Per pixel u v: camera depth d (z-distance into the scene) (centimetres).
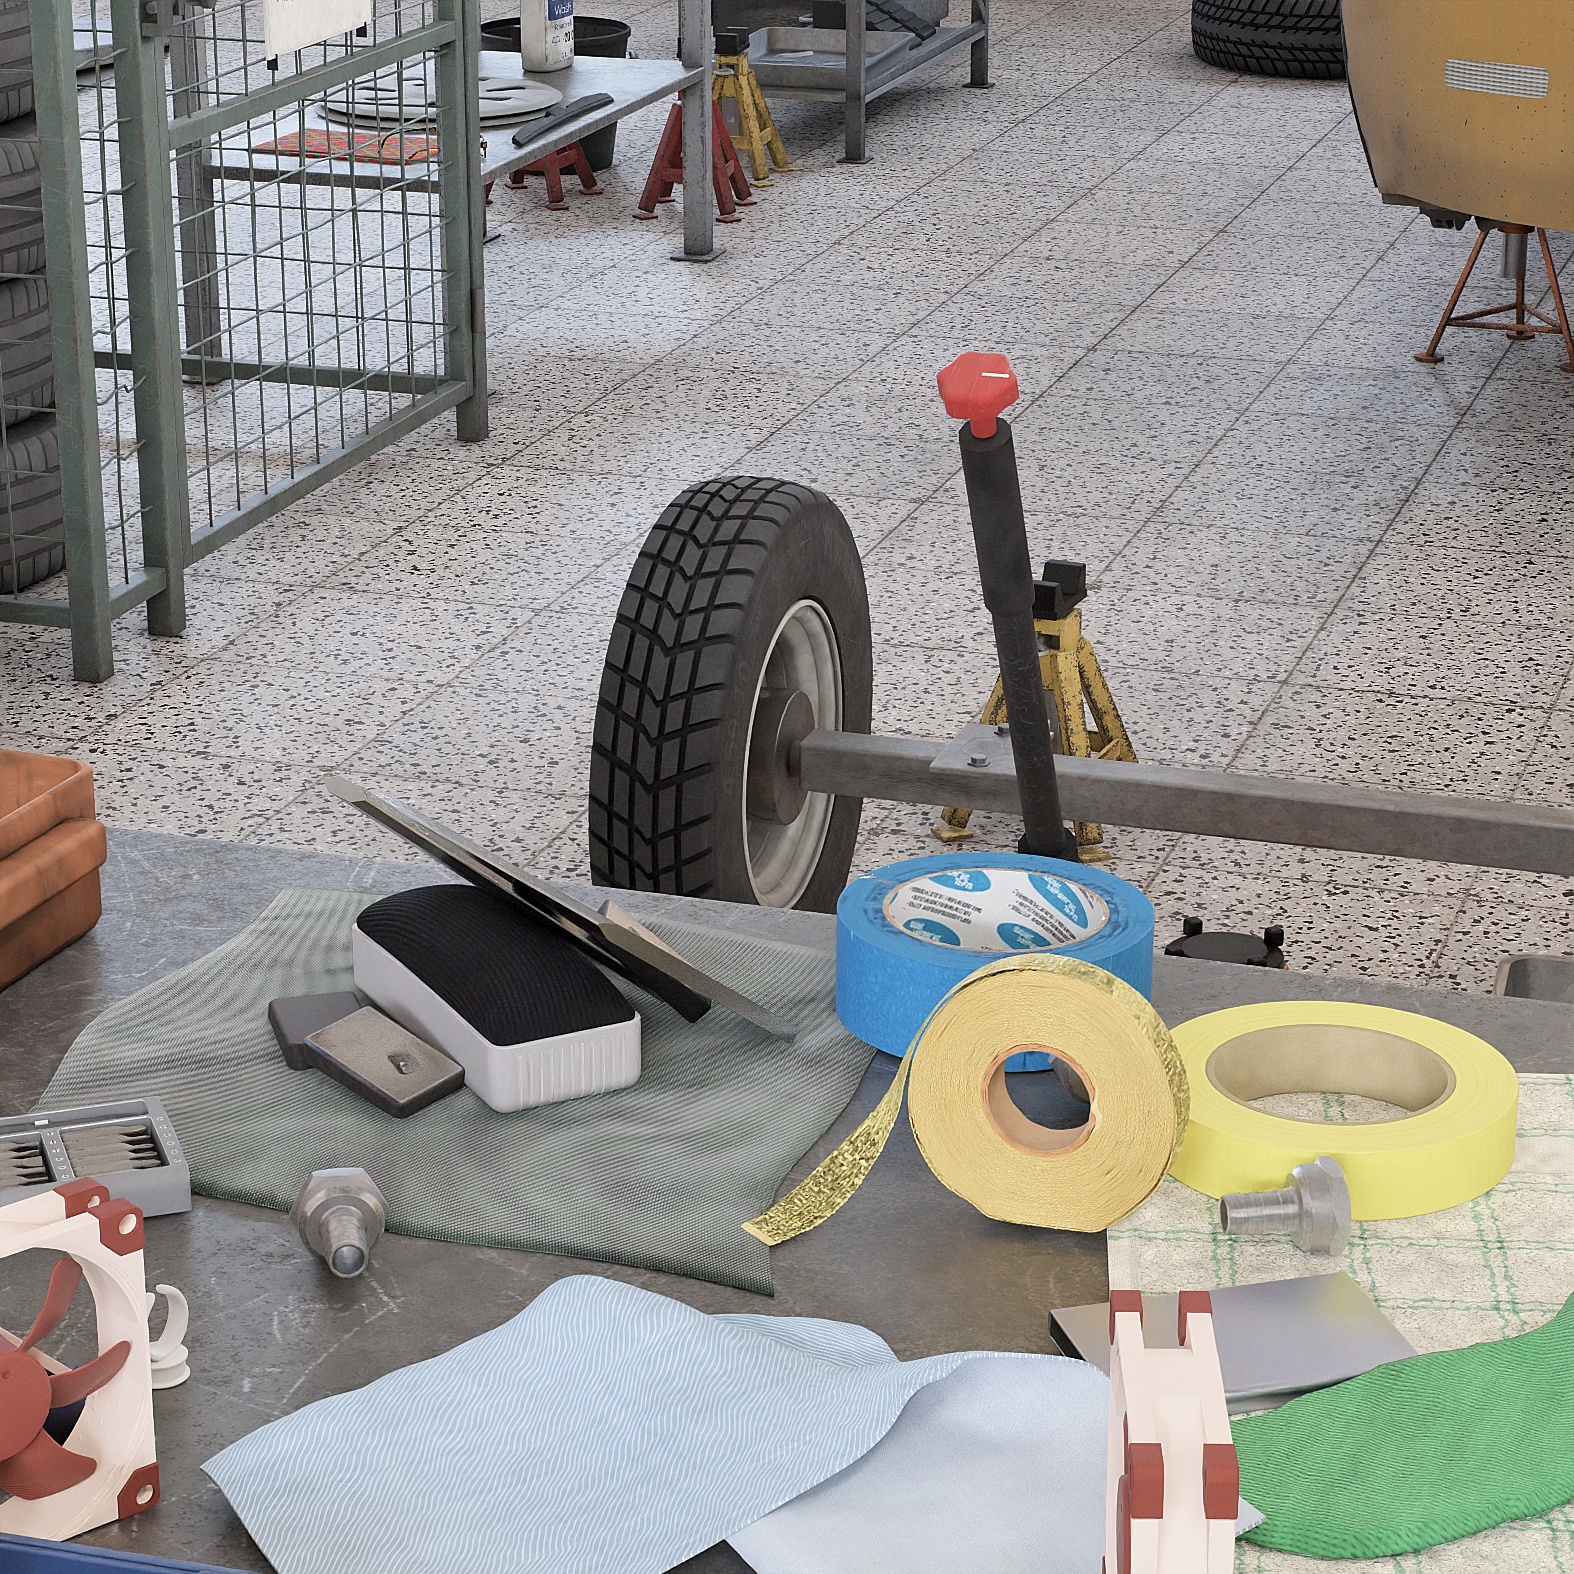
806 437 545.1
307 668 448.3
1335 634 459.7
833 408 560.3
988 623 464.0
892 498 515.6
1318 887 383.1
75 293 427.9
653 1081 135.1
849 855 363.9
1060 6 913.6
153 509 454.5
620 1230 124.1
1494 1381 112.4
